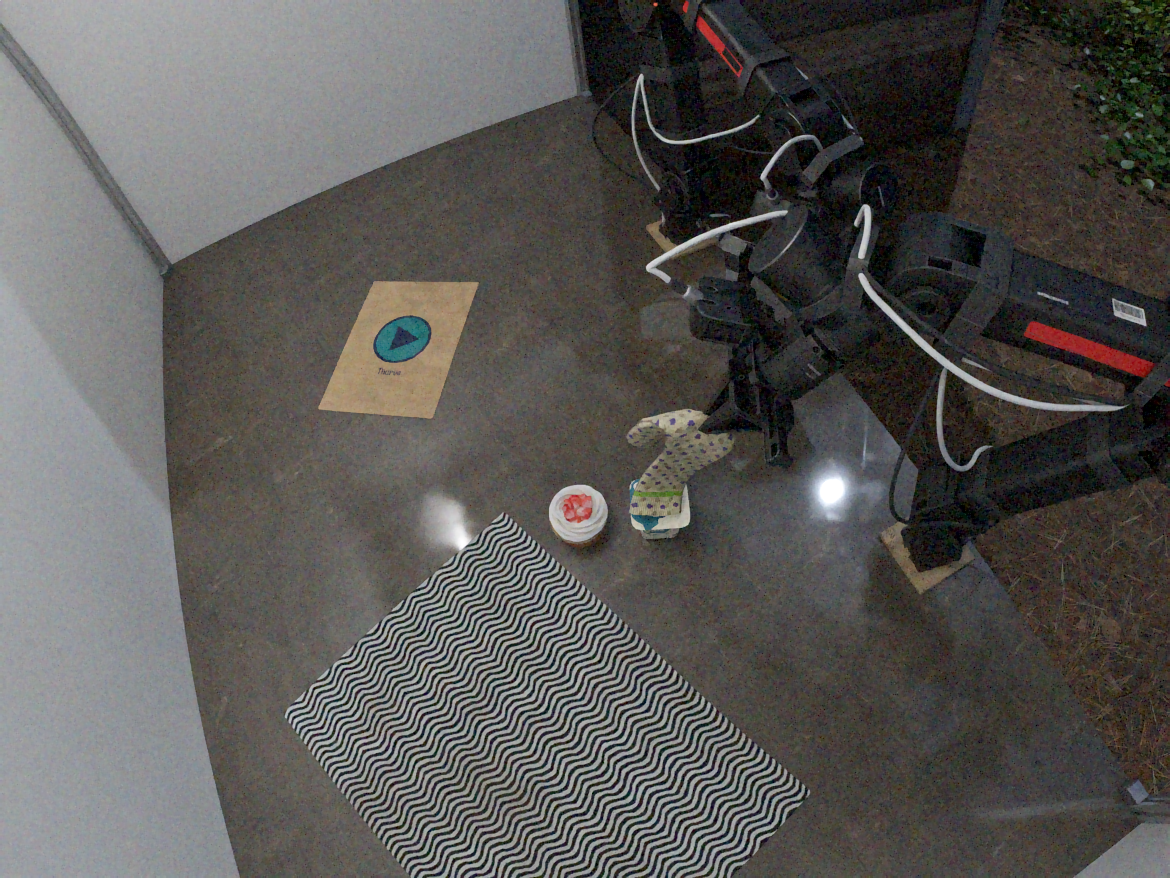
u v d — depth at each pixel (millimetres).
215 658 737
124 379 855
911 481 772
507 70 1181
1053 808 550
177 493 873
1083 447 475
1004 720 609
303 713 694
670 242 1012
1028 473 519
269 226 1175
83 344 761
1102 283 382
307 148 1127
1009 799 564
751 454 815
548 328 956
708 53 1696
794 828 587
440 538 798
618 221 1063
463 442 868
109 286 893
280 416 925
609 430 855
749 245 722
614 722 664
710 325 494
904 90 2090
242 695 710
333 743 674
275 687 714
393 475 852
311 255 1109
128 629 634
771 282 467
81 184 876
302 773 658
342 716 690
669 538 769
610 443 844
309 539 814
